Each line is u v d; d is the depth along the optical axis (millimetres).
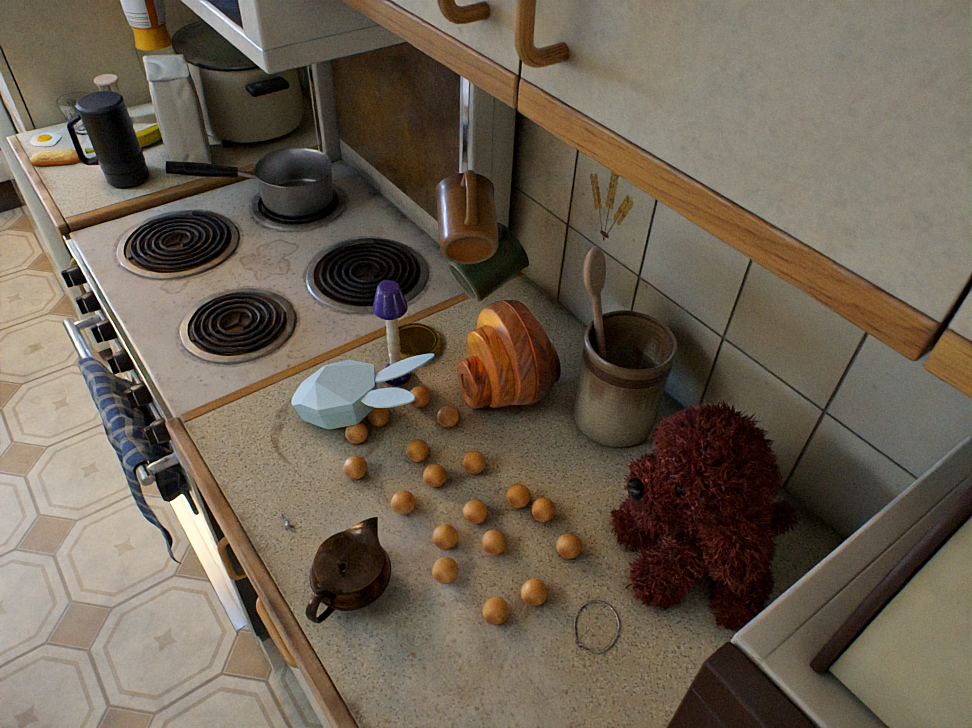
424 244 1347
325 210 1407
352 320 1192
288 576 850
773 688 506
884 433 800
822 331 813
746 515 714
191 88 1353
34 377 2293
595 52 493
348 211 1415
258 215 1387
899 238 374
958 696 436
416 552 878
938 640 442
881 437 805
